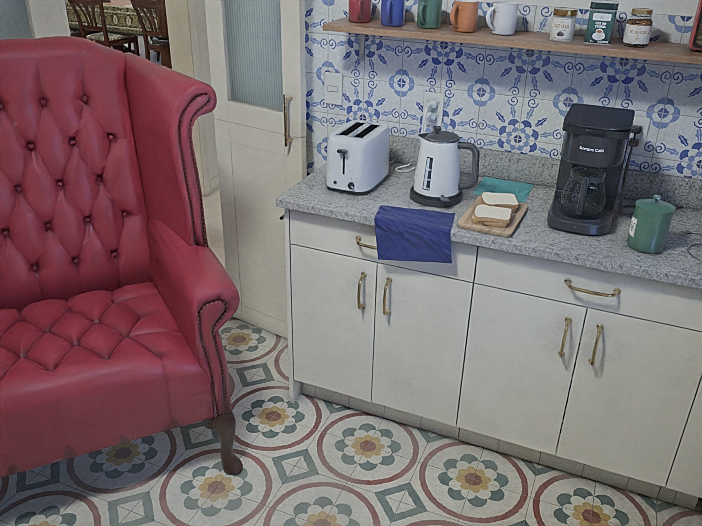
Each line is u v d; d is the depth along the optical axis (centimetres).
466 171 249.1
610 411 212.7
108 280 251.4
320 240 228.8
